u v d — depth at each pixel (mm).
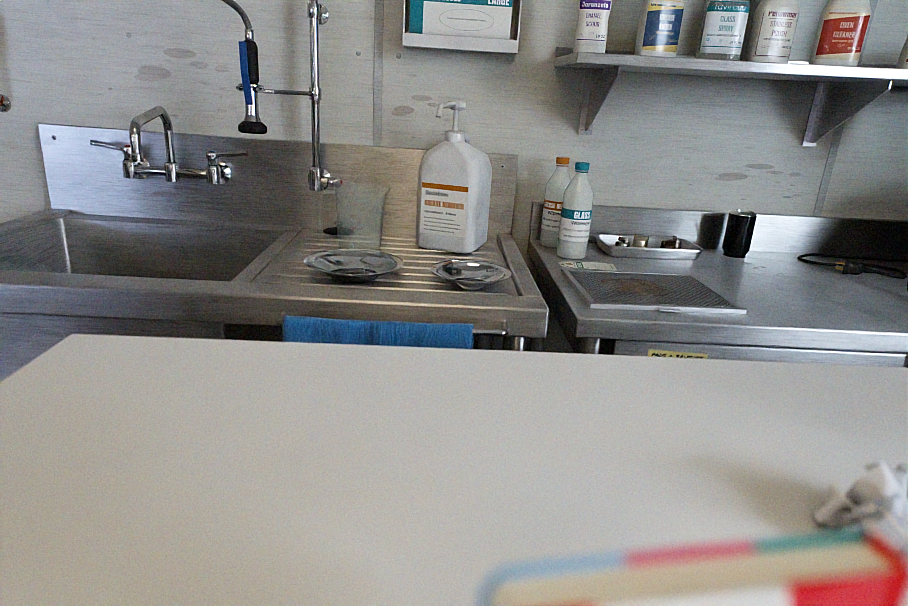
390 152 1650
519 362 935
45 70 1592
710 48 1412
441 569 523
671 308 1202
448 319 1133
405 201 1692
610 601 230
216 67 1599
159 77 1603
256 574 506
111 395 768
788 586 238
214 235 1647
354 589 497
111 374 821
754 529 600
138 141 1321
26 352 1214
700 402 847
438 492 621
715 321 1163
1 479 605
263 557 524
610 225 1729
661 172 1713
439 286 1280
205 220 1694
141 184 1660
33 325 1196
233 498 595
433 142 1670
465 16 1508
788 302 1307
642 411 811
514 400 818
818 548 263
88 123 1633
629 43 1607
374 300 1122
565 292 1280
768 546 260
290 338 1071
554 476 660
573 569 244
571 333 1515
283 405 768
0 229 1427
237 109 1631
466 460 678
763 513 624
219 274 1678
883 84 1431
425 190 1510
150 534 543
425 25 1512
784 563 254
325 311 1122
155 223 1635
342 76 1613
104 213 1681
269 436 700
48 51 1578
